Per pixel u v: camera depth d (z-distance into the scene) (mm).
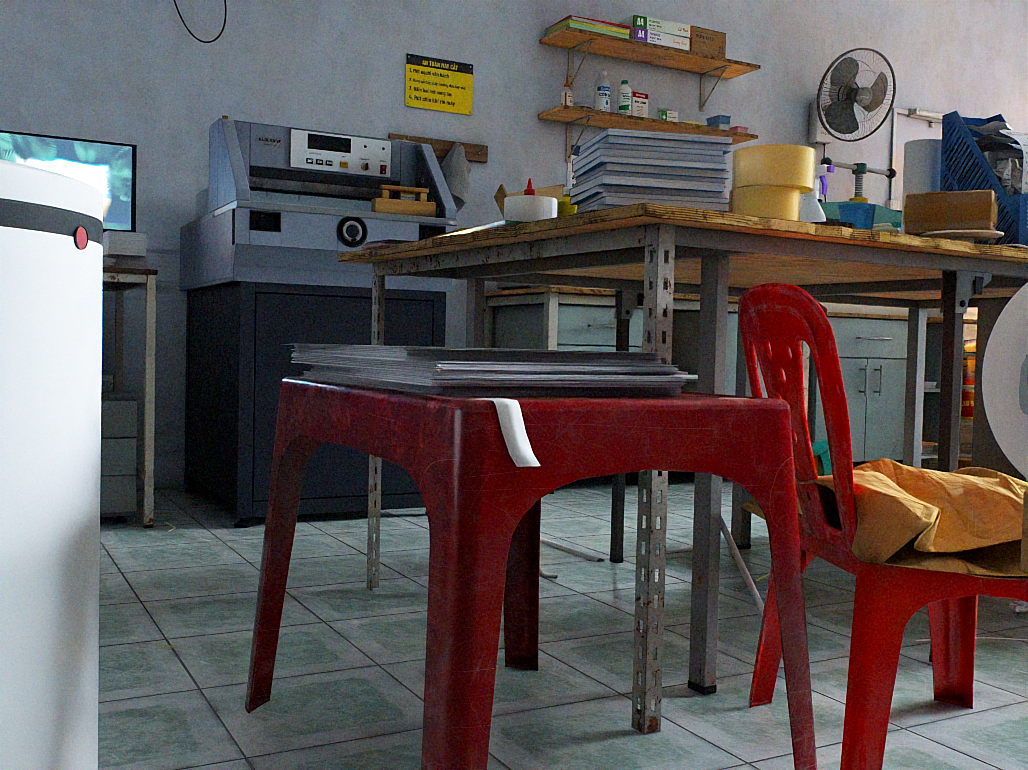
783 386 1396
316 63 3962
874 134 5400
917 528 1200
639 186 1471
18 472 824
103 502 2988
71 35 3548
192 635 1914
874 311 4806
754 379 1531
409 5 4133
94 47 3584
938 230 1889
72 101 3558
